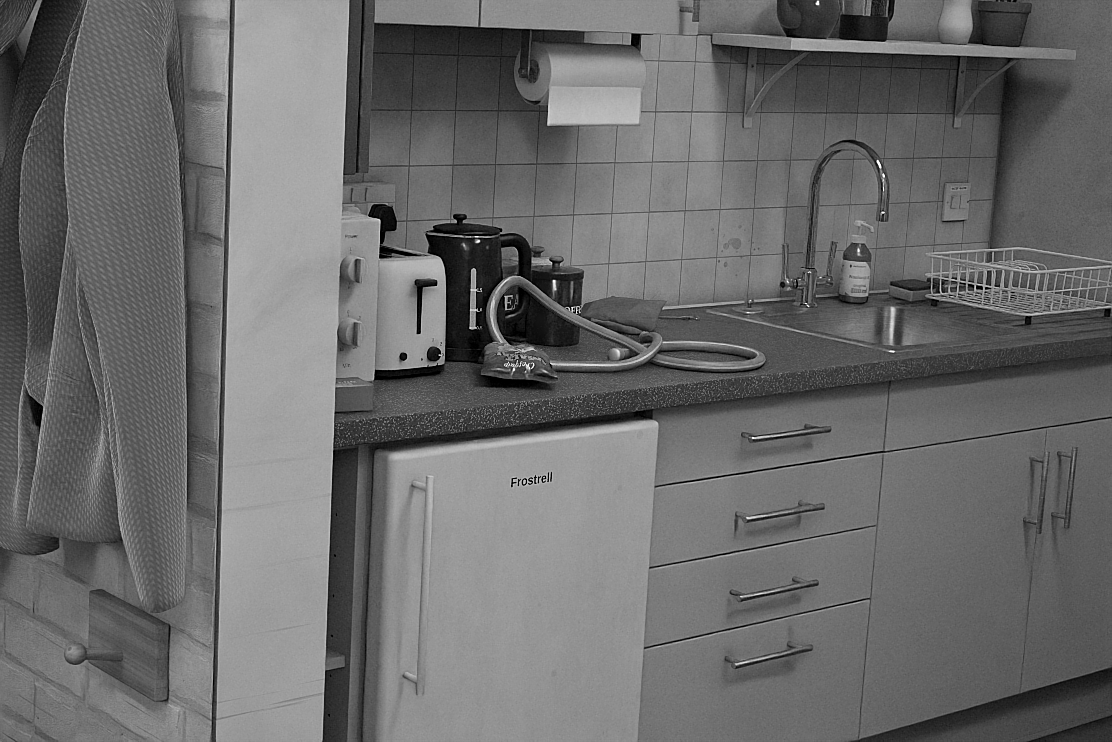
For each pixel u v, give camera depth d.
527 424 3.283
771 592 3.618
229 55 2.132
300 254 2.222
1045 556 4.216
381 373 3.277
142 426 2.083
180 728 2.309
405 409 3.067
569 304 3.672
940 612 4.019
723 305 4.287
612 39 3.966
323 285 2.249
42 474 2.229
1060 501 4.215
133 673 2.343
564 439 3.253
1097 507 4.306
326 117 2.213
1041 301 4.463
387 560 3.069
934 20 4.583
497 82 3.803
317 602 2.321
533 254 3.823
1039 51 4.473
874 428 3.789
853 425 3.749
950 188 4.693
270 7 2.144
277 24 2.153
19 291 2.314
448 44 3.715
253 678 2.282
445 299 3.341
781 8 4.057
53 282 2.238
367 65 2.417
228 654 2.255
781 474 3.645
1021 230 4.783
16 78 2.389
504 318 3.538
